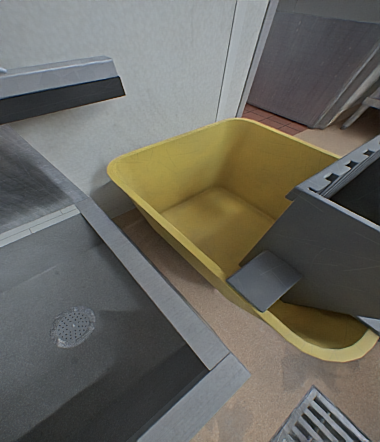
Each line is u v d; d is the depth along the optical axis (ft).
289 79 3.188
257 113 3.878
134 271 1.048
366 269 0.381
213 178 1.888
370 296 0.430
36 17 0.584
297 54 2.880
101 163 1.200
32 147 0.880
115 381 1.230
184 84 1.074
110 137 1.082
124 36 0.744
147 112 1.086
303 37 2.699
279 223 0.489
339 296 0.524
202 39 0.925
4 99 0.593
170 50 0.883
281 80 3.285
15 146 0.836
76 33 0.662
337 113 3.239
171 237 1.005
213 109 1.382
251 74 1.296
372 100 2.909
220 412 1.244
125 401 1.077
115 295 1.554
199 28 0.877
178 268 1.841
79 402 1.168
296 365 1.397
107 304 1.511
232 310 1.619
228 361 0.811
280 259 0.620
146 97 1.007
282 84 3.318
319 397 1.297
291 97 3.359
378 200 0.854
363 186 0.859
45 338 1.368
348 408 1.262
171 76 0.991
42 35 0.621
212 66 1.082
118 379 1.236
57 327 1.408
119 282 1.619
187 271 1.824
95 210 1.309
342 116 3.555
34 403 1.163
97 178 1.287
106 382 1.226
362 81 2.673
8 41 0.591
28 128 0.815
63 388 1.206
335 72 2.712
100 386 1.214
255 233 1.715
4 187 0.960
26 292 1.560
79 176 1.185
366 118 3.799
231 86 1.296
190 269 1.837
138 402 0.957
